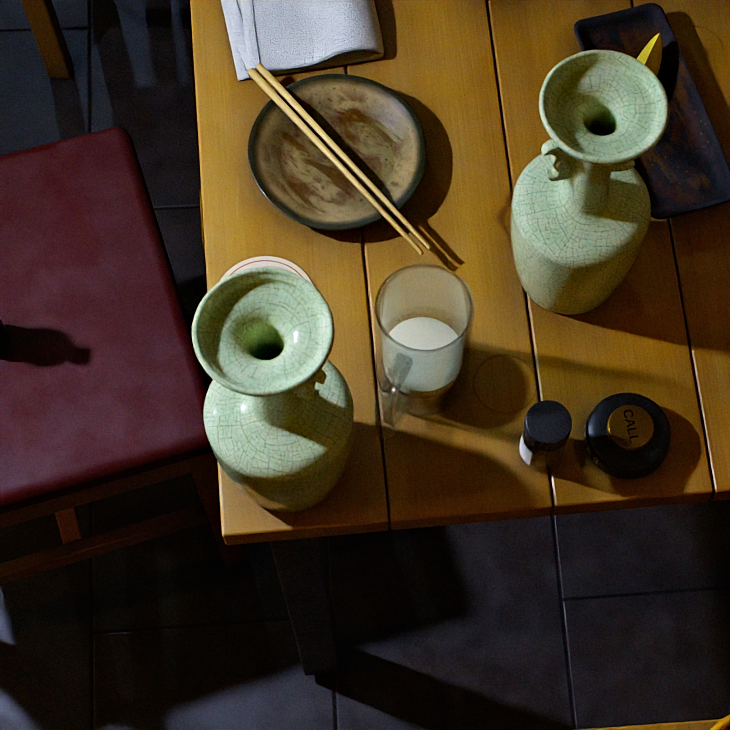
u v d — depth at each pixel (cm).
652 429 130.6
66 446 155.9
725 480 132.9
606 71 115.5
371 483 130.2
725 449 133.8
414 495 130.2
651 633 200.4
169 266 164.4
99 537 178.3
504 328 135.9
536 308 136.8
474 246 138.3
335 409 118.6
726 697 198.4
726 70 146.6
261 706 193.3
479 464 131.6
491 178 140.8
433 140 141.6
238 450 117.0
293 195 137.2
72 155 166.7
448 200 139.7
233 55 142.3
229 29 143.1
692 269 139.3
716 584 203.3
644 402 132.1
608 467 130.8
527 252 127.2
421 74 143.8
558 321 136.6
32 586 196.0
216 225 137.0
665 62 145.2
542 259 126.1
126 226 164.5
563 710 196.2
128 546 198.7
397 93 142.9
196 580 198.0
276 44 142.3
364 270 136.9
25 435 155.9
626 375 135.4
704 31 147.8
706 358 136.5
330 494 129.6
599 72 115.4
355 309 135.4
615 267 126.9
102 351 159.6
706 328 137.5
